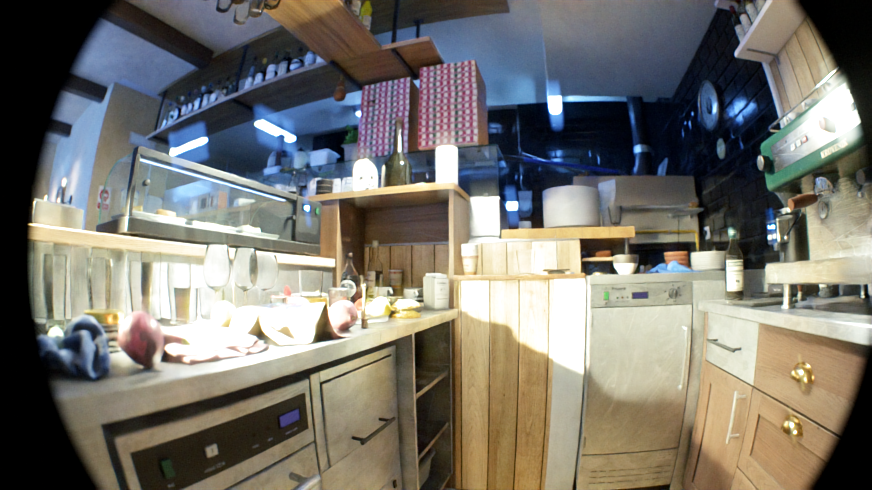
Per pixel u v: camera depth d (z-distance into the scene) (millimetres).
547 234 1883
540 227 4312
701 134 2260
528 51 2686
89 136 2185
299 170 2313
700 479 1016
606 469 1303
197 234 984
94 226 2136
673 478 1218
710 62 1829
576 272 1797
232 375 437
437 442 1593
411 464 1163
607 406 1330
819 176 543
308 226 1587
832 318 439
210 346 491
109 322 371
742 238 1766
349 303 885
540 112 4383
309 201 1594
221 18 1878
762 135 1390
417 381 1400
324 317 725
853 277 383
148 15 1513
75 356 253
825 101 431
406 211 2036
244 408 521
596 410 1340
